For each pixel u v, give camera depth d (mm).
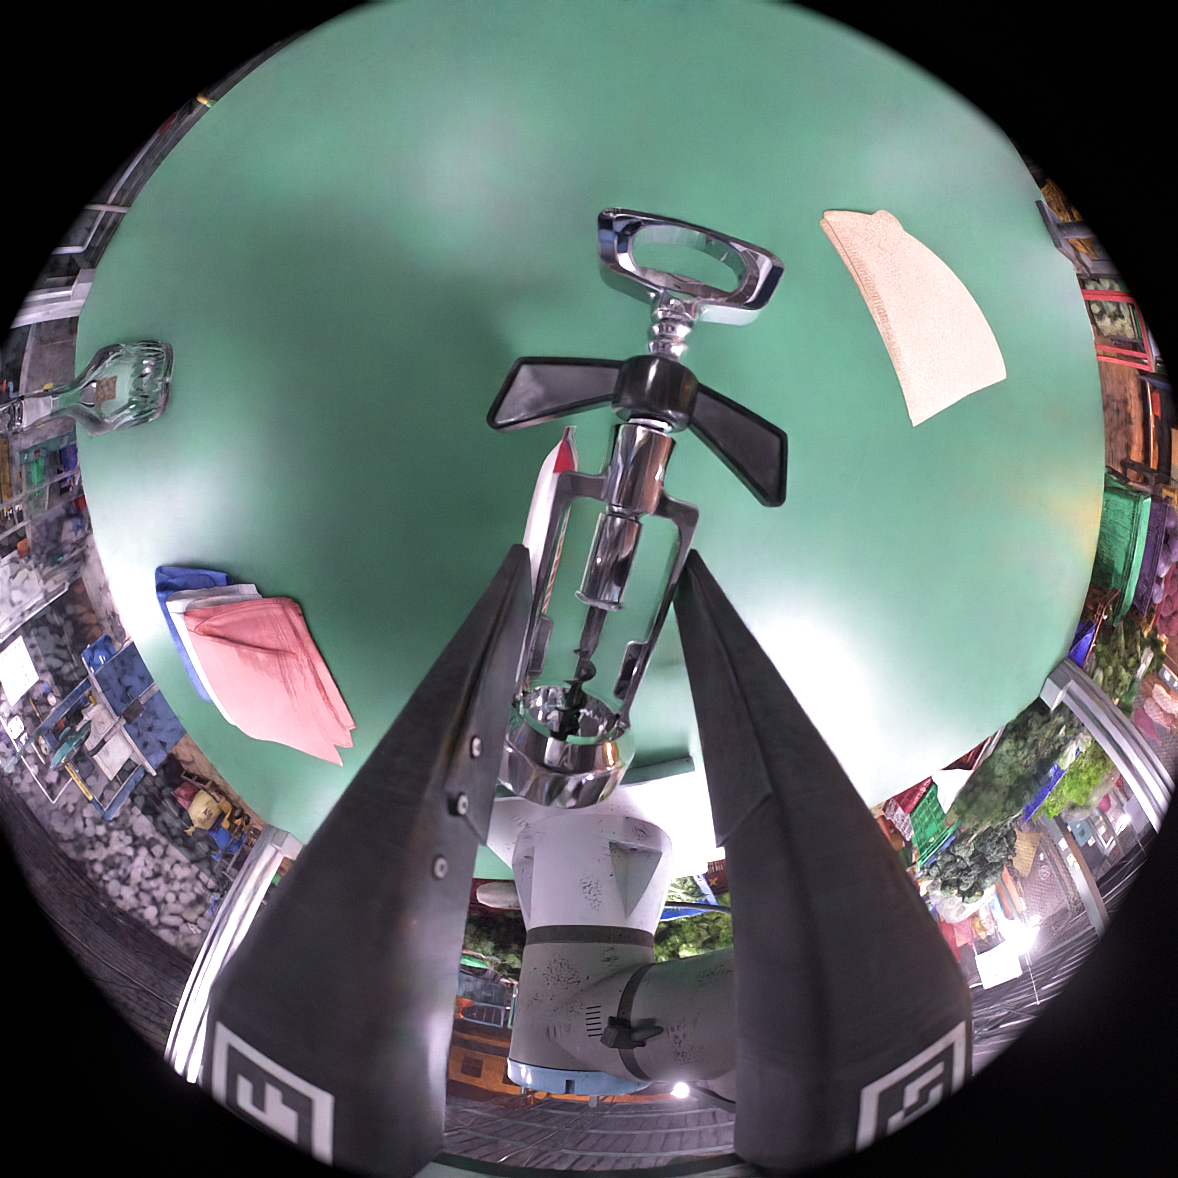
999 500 134
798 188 82
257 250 95
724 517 161
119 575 206
